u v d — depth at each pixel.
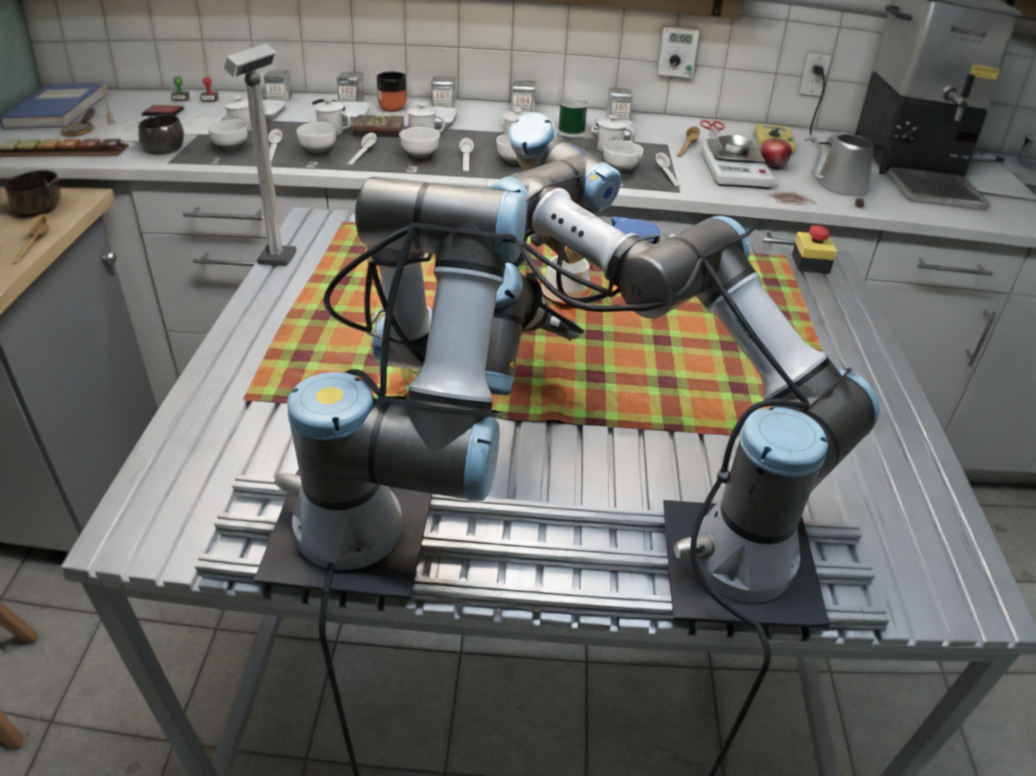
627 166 1.815
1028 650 0.878
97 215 1.727
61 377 1.692
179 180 1.770
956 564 0.961
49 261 1.556
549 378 1.219
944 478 1.092
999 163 2.139
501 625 0.884
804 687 1.567
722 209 1.762
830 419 0.836
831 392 0.860
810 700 1.527
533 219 0.937
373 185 0.799
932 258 1.829
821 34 2.046
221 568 0.875
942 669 1.830
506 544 0.933
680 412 1.174
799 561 0.896
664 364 1.268
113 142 1.816
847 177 1.822
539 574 0.939
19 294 1.463
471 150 1.874
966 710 0.986
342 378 0.825
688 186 1.815
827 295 1.477
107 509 0.957
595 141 2.006
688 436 1.134
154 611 1.846
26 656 1.708
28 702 1.617
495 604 0.880
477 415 0.792
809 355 0.877
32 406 1.586
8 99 2.066
